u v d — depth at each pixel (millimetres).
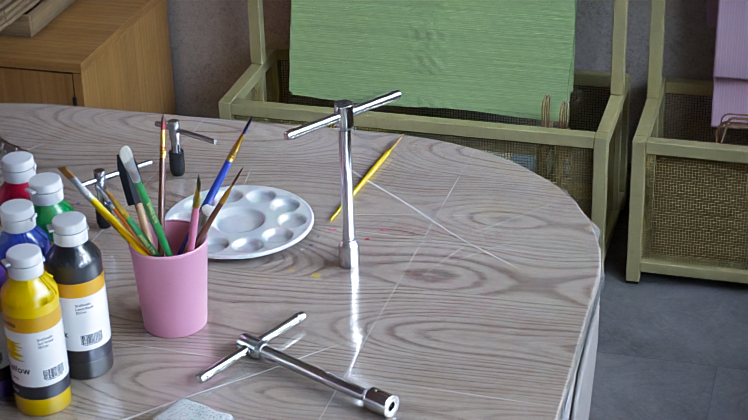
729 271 3201
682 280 3274
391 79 3408
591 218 3228
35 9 3388
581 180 3560
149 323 1721
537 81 3327
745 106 3268
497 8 3301
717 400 2916
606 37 3414
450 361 1669
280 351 1662
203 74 3705
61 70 3267
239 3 3602
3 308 1560
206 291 1725
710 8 3213
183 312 1705
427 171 2034
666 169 3152
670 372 2996
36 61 3273
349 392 1604
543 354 1675
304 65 3449
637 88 3445
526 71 3327
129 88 3487
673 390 2946
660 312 3174
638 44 3402
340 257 1832
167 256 1671
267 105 3314
